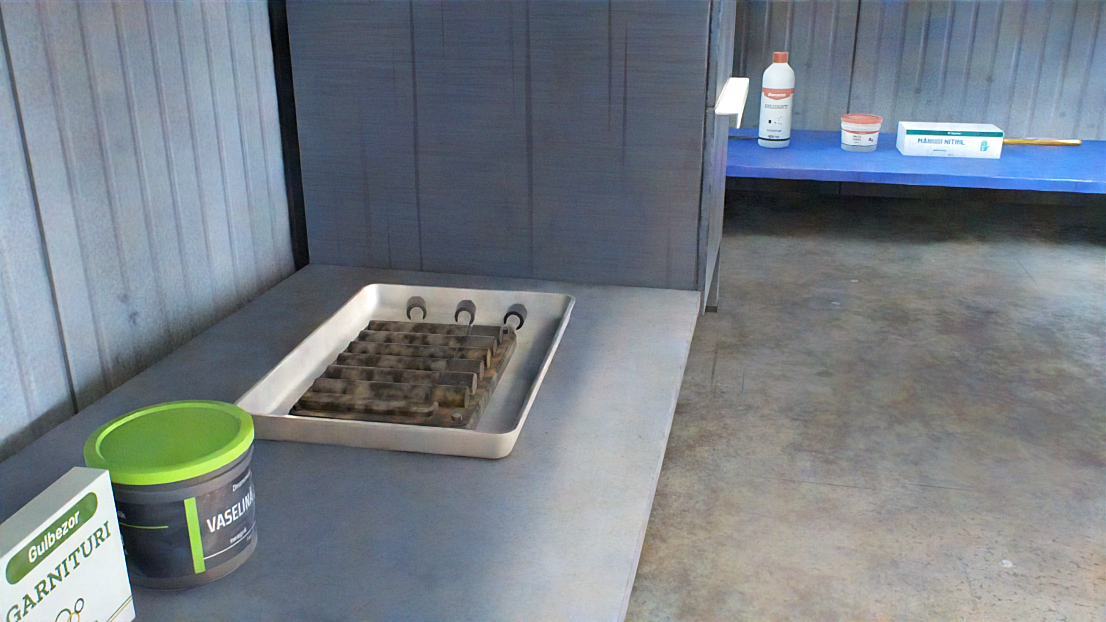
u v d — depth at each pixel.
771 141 2.540
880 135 2.732
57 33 1.058
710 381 1.627
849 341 1.796
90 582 0.679
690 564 1.136
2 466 0.956
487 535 0.842
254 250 1.505
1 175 0.996
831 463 1.363
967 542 1.179
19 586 0.607
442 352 1.115
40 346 1.069
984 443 1.419
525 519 0.866
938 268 2.217
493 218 1.506
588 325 1.322
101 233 1.154
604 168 1.439
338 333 1.267
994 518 1.229
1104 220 2.621
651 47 1.364
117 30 1.154
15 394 1.038
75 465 0.958
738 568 1.129
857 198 2.862
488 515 0.872
